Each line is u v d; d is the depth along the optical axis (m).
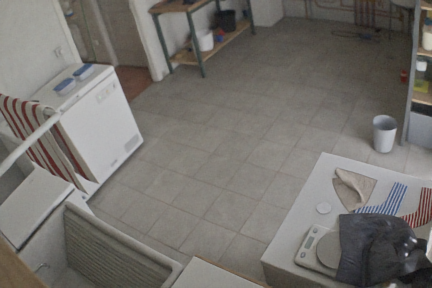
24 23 2.354
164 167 2.924
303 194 1.370
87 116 2.543
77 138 2.511
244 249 2.225
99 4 4.000
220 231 2.360
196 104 3.534
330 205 1.308
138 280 1.302
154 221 2.516
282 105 3.275
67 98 2.360
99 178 2.815
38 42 2.547
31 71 2.580
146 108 3.663
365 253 1.115
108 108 2.712
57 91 2.504
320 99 3.253
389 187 1.313
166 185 2.765
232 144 2.987
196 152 2.992
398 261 0.975
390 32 3.891
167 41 3.989
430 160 2.467
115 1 3.832
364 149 2.681
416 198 1.247
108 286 1.427
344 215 1.244
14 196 1.657
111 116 2.764
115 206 2.690
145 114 3.579
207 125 3.243
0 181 2.556
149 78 4.172
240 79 3.750
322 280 1.092
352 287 1.051
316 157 2.709
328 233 1.163
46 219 1.548
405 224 1.119
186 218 2.489
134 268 1.291
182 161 2.939
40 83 2.702
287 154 2.788
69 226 1.520
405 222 1.128
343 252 1.069
